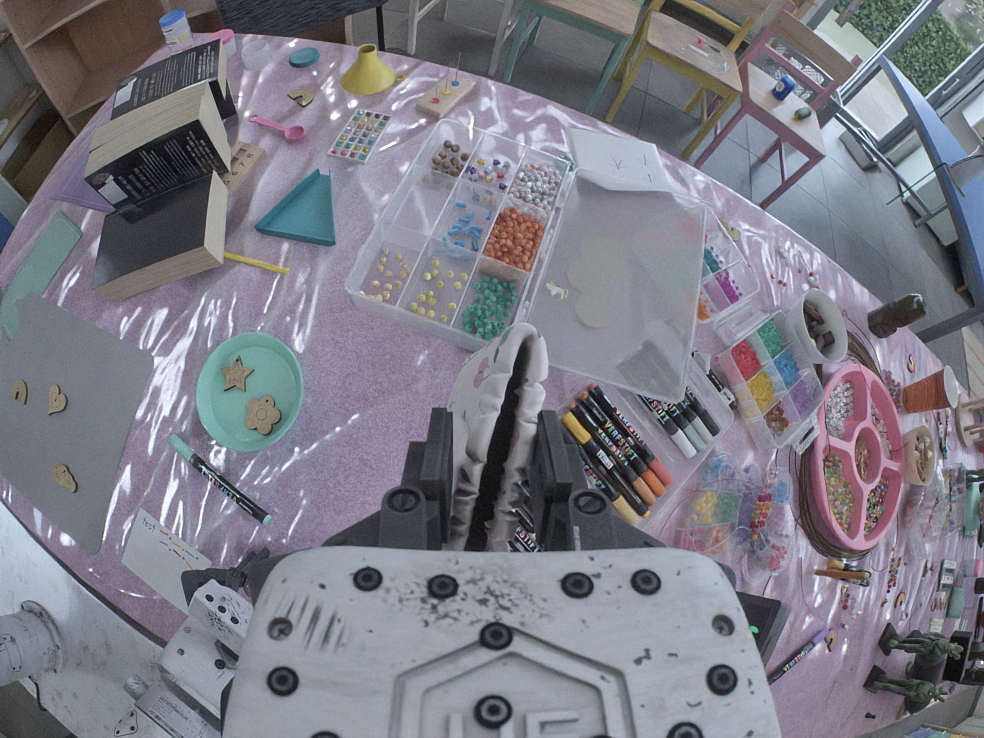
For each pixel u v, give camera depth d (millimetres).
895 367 595
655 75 1788
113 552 330
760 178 1719
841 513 473
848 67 1030
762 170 1743
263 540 373
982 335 2142
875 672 428
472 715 54
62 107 789
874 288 1737
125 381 378
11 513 352
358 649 62
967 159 783
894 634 444
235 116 486
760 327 518
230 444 377
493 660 63
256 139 481
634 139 585
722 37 2152
